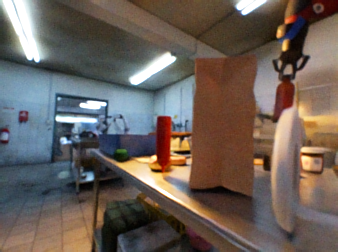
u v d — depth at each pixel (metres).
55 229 1.477
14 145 4.171
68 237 1.369
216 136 0.400
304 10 0.586
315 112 2.474
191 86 4.902
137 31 2.438
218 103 0.408
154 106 6.794
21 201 2.048
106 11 2.048
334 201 0.341
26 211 1.796
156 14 2.435
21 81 4.301
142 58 3.876
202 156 0.395
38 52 3.687
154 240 0.794
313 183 0.470
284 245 0.201
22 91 4.306
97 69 4.612
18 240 1.319
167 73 4.807
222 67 0.414
